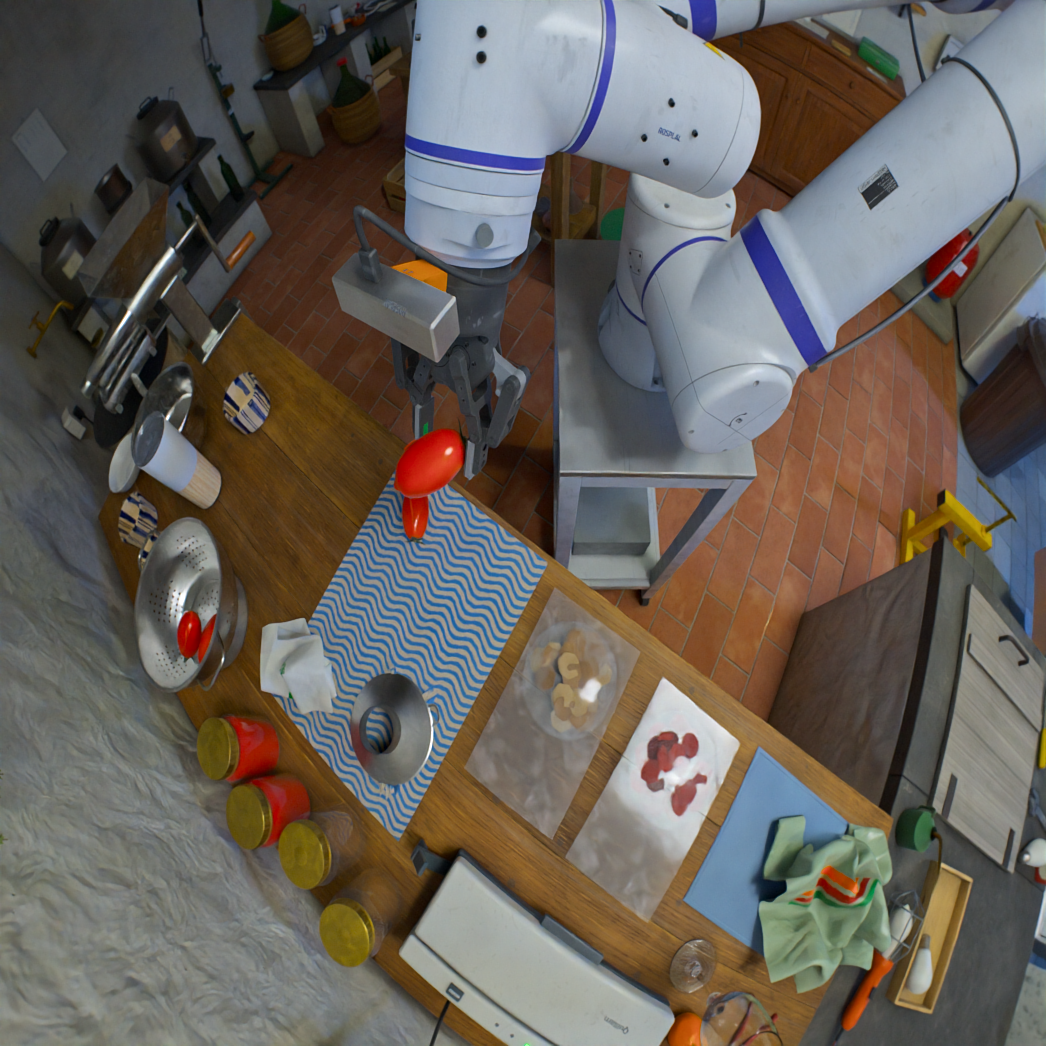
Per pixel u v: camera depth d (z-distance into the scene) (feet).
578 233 5.911
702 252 1.467
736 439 1.658
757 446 5.306
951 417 5.270
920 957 1.397
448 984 1.393
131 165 5.328
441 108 0.639
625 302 2.038
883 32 3.843
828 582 4.703
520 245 0.878
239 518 2.317
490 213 0.771
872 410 5.381
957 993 1.282
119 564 2.295
